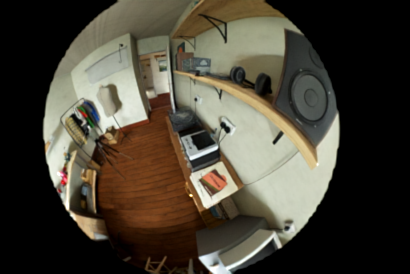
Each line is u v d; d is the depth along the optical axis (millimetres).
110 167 1181
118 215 516
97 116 1252
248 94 185
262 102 154
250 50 231
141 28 585
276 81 199
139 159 1436
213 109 802
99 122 1478
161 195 989
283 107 106
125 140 1785
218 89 632
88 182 530
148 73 4815
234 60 364
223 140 779
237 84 277
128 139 1819
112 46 574
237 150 611
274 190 259
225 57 412
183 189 1086
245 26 136
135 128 2127
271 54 146
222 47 380
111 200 679
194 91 1095
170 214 772
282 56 102
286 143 222
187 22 249
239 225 352
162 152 1587
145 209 772
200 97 952
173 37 531
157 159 1467
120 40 582
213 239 288
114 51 677
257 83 172
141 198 895
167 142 1775
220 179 603
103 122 1560
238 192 650
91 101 1027
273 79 210
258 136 397
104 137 1806
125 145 1668
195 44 626
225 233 323
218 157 661
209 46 479
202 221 694
